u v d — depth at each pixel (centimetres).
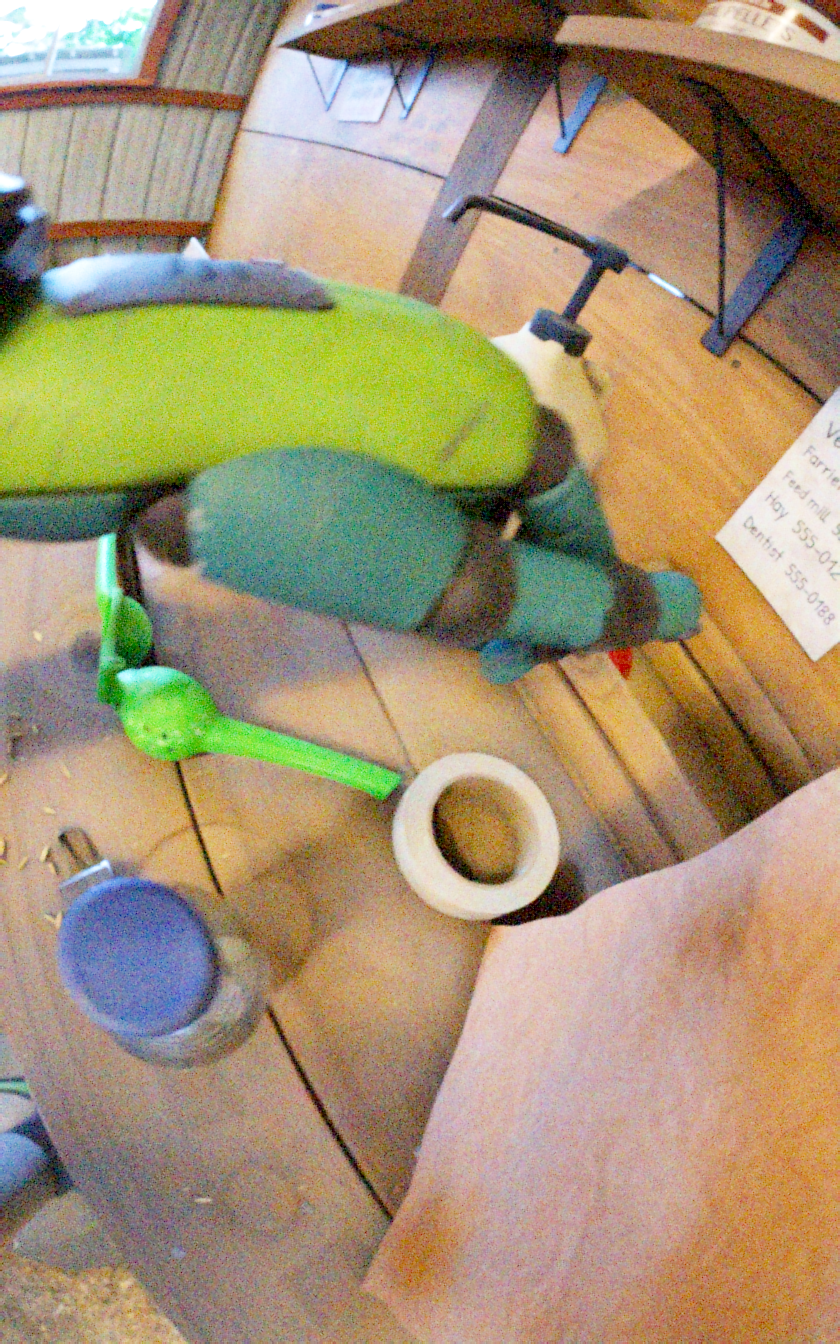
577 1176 12.0
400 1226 17.7
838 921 10.0
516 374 7.8
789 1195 6.0
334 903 29.3
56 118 94.4
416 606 7.7
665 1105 11.4
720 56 11.6
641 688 50.2
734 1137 8.6
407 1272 14.4
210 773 30.8
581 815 40.0
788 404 35.7
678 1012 13.7
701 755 48.3
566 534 10.1
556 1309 7.6
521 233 52.9
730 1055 10.6
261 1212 16.7
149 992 7.2
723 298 33.7
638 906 19.6
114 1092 17.9
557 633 9.2
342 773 32.4
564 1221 10.8
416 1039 26.1
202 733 27.9
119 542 37.4
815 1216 5.1
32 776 25.4
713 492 44.3
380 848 32.5
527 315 56.6
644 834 36.0
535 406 7.9
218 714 29.2
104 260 5.1
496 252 57.2
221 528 6.2
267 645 37.8
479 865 34.4
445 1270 13.2
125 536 38.0
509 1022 23.4
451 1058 26.0
